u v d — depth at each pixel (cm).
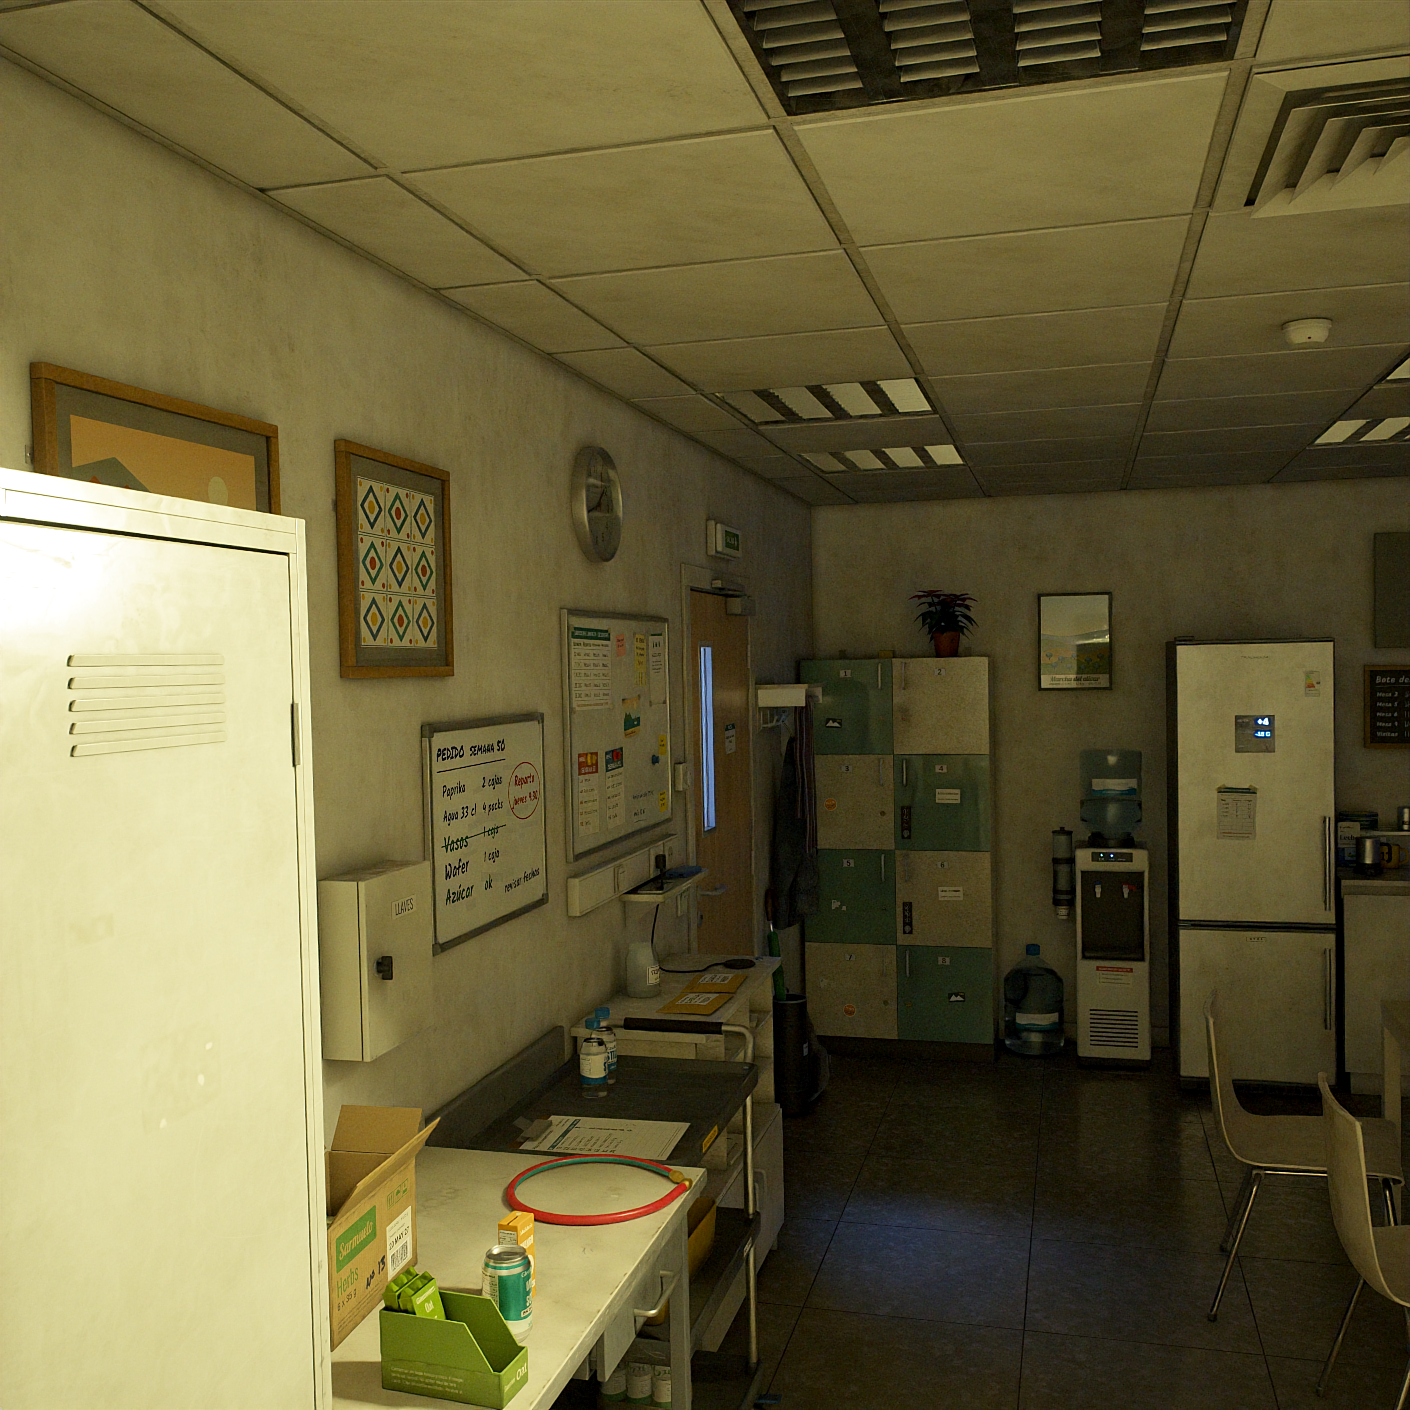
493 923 294.2
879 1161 491.8
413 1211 206.2
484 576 295.3
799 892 560.8
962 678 599.2
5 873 96.8
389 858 253.2
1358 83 179.7
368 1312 191.3
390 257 247.3
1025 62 174.0
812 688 570.0
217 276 204.2
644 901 382.6
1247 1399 330.1
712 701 477.6
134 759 110.3
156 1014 112.5
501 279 262.8
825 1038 627.6
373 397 249.3
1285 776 544.6
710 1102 293.4
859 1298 386.7
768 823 563.1
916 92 182.7
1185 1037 558.4
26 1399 98.2
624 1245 212.7
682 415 411.2
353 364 242.5
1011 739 640.5
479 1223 222.3
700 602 465.0
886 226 235.4
